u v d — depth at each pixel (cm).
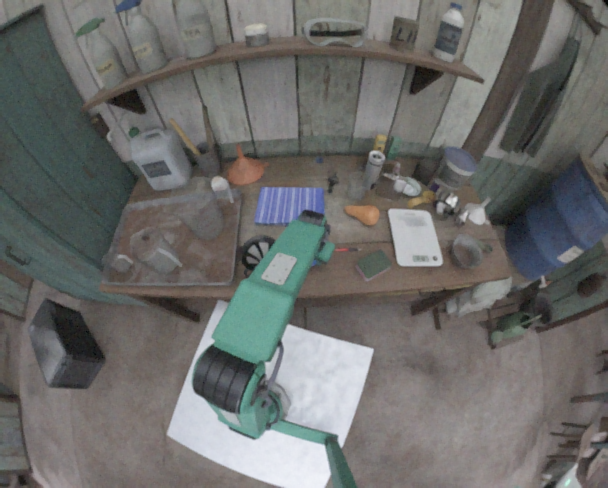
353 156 92.1
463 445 91.7
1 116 17.7
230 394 19.7
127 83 42.4
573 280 87.0
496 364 115.7
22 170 32.4
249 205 81.1
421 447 96.9
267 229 76.2
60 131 45.0
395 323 137.4
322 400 64.6
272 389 63.0
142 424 105.2
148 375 122.7
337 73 60.9
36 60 20.8
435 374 119.4
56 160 46.5
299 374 69.0
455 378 116.2
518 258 103.0
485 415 99.2
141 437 100.1
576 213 56.2
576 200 54.8
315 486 49.3
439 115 71.4
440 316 127.0
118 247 74.6
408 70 56.8
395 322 137.7
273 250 35.8
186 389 66.0
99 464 79.8
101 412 104.2
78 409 101.0
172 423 59.4
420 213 75.5
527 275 100.9
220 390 19.9
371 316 140.5
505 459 75.4
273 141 87.3
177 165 77.5
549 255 80.0
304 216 46.2
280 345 26.4
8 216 33.7
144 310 144.6
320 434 52.6
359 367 69.2
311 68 59.5
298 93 73.1
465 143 82.0
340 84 64.7
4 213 31.9
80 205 61.8
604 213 39.7
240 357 22.8
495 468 73.9
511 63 41.1
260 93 67.4
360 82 64.1
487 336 126.4
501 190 107.5
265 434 59.3
